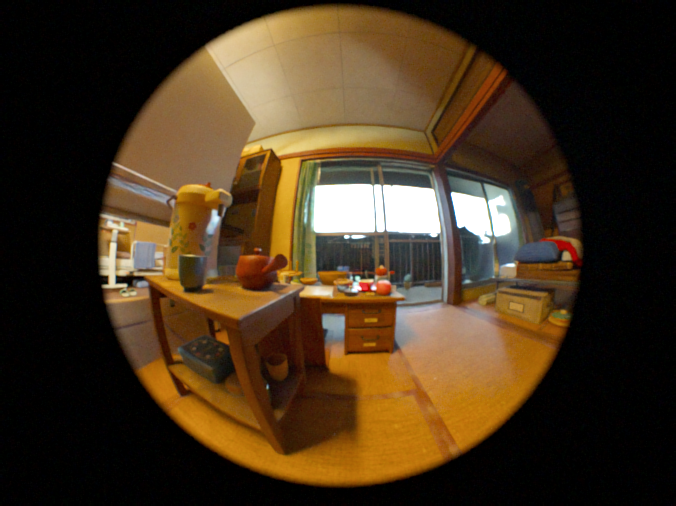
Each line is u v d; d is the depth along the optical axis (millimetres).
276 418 142
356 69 693
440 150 1151
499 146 1057
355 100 1080
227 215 1372
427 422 159
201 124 378
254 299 205
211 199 277
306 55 524
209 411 126
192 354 194
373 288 788
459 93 573
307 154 1402
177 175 352
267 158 1127
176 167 333
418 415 195
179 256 157
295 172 1403
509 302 566
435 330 728
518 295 494
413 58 469
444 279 1292
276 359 318
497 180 1219
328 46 452
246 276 254
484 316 697
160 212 459
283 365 280
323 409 262
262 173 1105
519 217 1086
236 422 136
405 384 348
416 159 1321
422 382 335
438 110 951
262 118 1199
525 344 229
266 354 463
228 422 124
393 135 1394
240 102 582
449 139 948
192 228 251
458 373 312
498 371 210
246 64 457
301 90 917
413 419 186
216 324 603
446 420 140
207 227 295
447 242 1275
